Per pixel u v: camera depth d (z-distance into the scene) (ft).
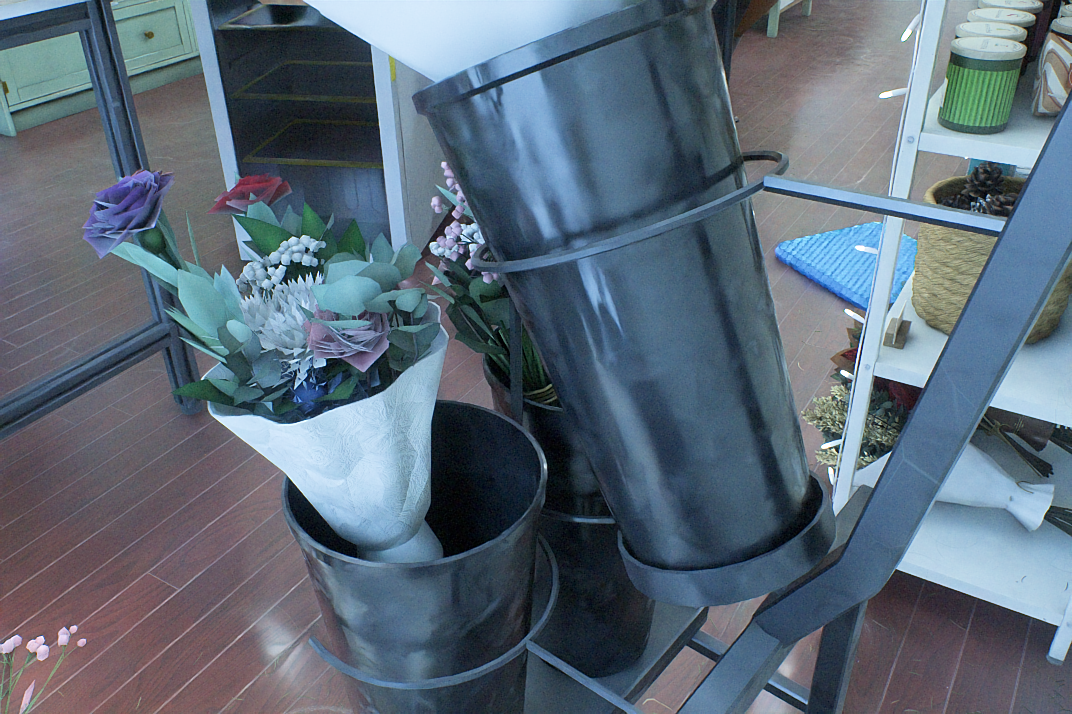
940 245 4.343
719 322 1.595
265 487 5.830
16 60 11.630
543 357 1.742
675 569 1.768
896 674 4.516
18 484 5.909
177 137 11.614
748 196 1.497
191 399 6.455
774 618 1.921
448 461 2.288
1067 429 5.076
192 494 5.788
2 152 11.315
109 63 5.279
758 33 15.405
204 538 5.449
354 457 1.782
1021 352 4.351
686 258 1.548
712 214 1.476
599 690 1.885
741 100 12.331
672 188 1.514
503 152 1.521
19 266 8.602
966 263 4.261
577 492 2.334
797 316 7.473
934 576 4.677
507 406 2.308
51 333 7.533
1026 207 1.277
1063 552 4.746
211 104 7.747
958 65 3.652
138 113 12.505
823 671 2.621
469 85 1.479
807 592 1.832
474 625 1.928
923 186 9.697
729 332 1.608
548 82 1.445
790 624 1.899
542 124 1.472
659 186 1.506
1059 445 5.334
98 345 7.353
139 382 6.884
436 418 2.238
